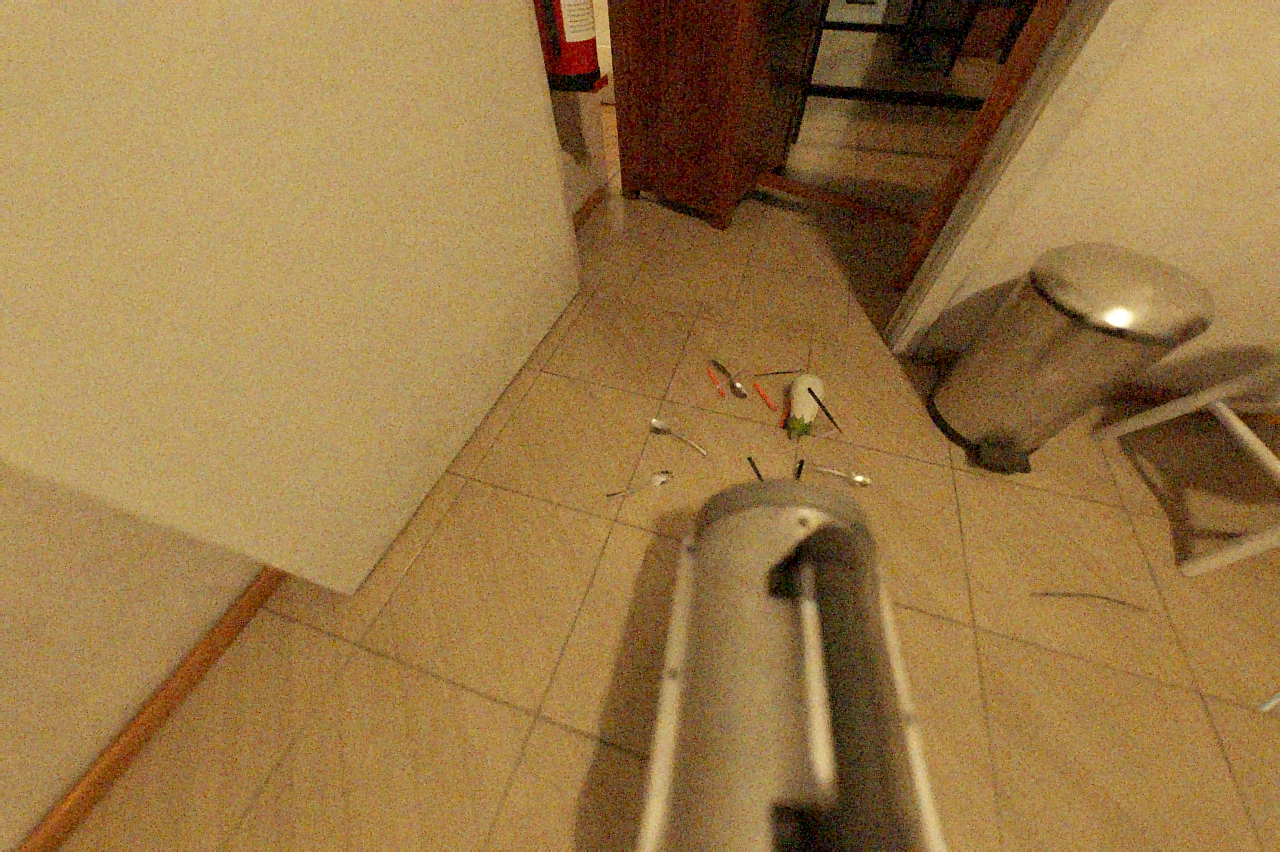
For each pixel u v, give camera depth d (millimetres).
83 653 514
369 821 544
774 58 1194
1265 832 542
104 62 329
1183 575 741
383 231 591
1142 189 694
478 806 553
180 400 426
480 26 659
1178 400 786
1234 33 547
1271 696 632
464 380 839
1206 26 549
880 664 378
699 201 1420
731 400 983
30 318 326
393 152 575
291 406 531
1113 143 661
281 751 586
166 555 570
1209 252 734
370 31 508
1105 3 558
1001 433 831
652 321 1155
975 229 802
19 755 483
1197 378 912
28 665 473
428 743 593
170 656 603
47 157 315
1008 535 785
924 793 378
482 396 909
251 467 505
